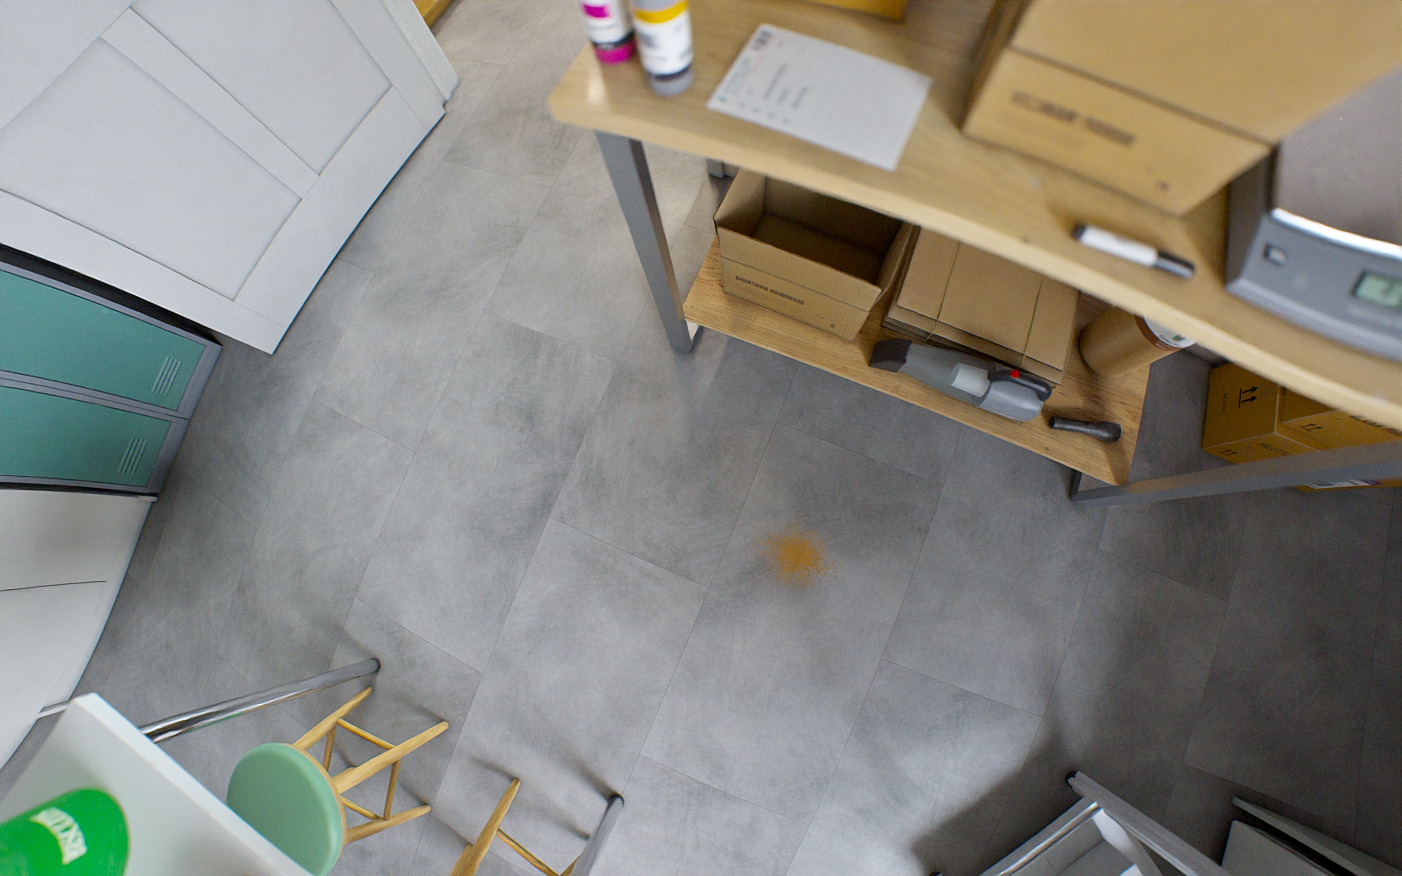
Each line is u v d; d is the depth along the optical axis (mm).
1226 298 423
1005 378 966
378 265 1542
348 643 1310
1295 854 878
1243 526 1158
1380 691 1041
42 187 808
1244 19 268
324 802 813
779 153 491
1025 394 988
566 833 1169
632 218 792
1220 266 430
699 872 1125
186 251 1104
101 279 940
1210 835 1015
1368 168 376
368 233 1574
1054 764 1099
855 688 1187
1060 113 403
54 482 1136
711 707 1207
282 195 1287
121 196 912
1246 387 1097
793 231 1210
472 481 1370
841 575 1243
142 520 1445
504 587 1307
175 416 1448
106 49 795
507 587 1306
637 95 522
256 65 1023
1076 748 1101
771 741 1179
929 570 1226
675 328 1223
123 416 1267
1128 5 289
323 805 810
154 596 1395
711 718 1202
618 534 1309
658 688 1227
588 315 1435
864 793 1134
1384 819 992
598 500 1331
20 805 564
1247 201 409
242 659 1326
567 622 1276
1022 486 1244
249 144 1109
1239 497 1174
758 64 515
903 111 488
